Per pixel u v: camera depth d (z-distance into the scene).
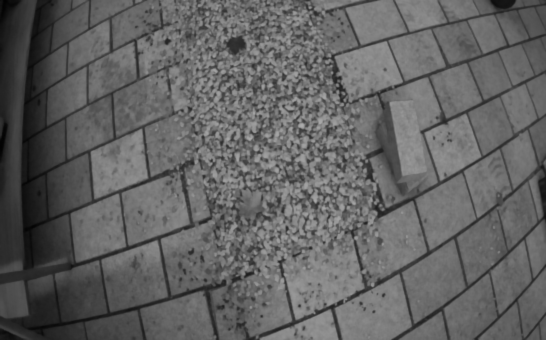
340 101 1.114
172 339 0.903
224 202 1.014
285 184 1.024
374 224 0.985
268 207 1.004
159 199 1.029
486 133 1.067
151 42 1.195
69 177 1.053
